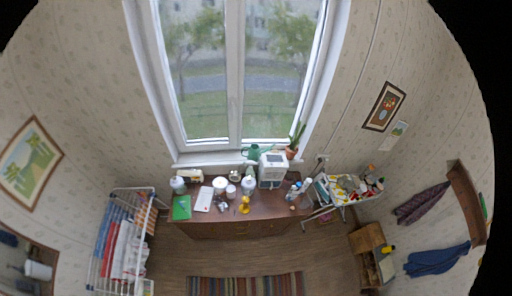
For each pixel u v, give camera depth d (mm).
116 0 185
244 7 392
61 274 403
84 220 762
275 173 993
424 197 622
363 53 414
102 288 734
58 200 536
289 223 1271
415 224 725
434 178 524
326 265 1428
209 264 1527
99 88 528
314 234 1705
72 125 641
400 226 935
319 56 577
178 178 1073
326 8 332
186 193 1154
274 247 1641
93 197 898
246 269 1489
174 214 1025
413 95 482
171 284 1348
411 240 737
